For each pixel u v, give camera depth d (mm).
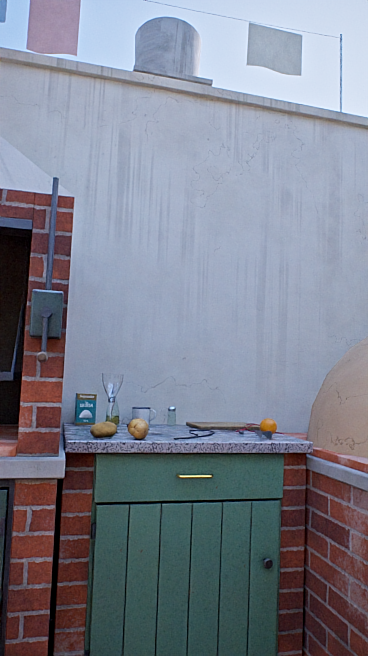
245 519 1756
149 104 2407
